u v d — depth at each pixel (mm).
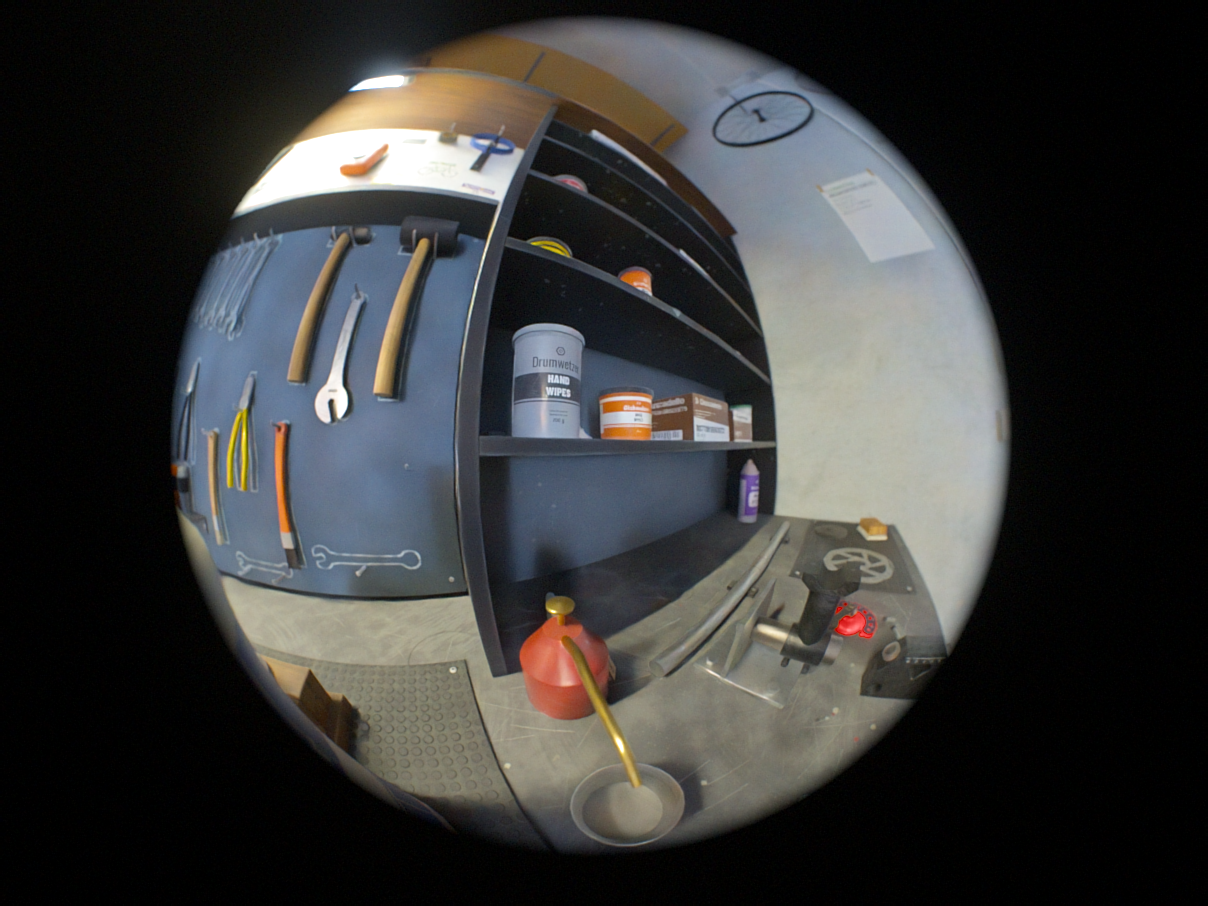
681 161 782
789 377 594
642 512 518
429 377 277
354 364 212
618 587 341
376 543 218
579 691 110
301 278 130
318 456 179
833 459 468
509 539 351
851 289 350
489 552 330
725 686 119
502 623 236
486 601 155
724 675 127
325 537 172
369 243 196
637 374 529
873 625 83
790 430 598
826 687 60
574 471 426
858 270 305
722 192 650
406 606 218
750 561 364
